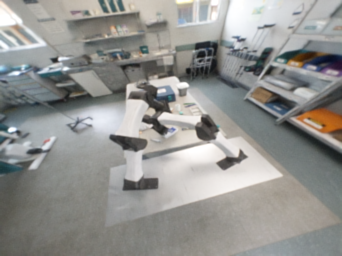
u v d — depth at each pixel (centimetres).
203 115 37.9
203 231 90.7
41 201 119.4
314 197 99.5
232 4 208.9
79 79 240.7
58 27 194.9
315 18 122.6
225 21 237.1
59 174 140.5
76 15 175.0
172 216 99.5
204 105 218.2
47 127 216.1
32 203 118.8
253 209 97.6
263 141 146.4
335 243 79.7
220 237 87.3
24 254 91.1
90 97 295.2
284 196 102.1
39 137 196.7
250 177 53.5
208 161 61.5
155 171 60.3
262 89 176.0
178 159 64.1
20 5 167.1
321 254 76.8
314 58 116.0
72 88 300.7
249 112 190.4
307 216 91.1
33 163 151.5
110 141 173.1
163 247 86.4
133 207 49.3
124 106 244.9
